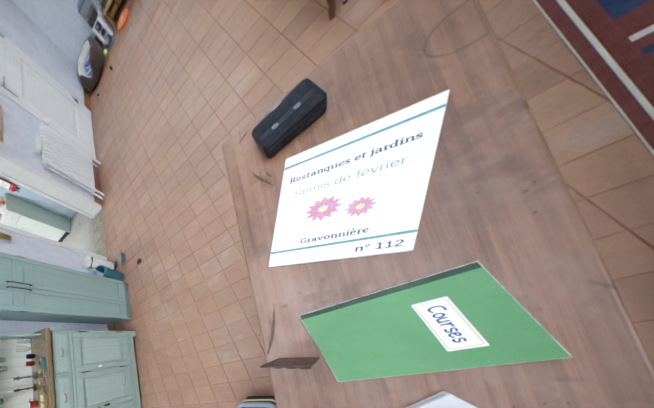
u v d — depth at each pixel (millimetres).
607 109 670
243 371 1487
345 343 322
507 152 234
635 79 641
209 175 1692
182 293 1879
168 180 2012
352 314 316
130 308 2413
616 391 195
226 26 1597
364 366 307
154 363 2127
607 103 670
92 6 2515
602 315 199
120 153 2576
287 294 384
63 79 2848
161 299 2066
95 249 2997
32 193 2992
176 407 1919
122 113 2554
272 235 403
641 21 636
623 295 652
